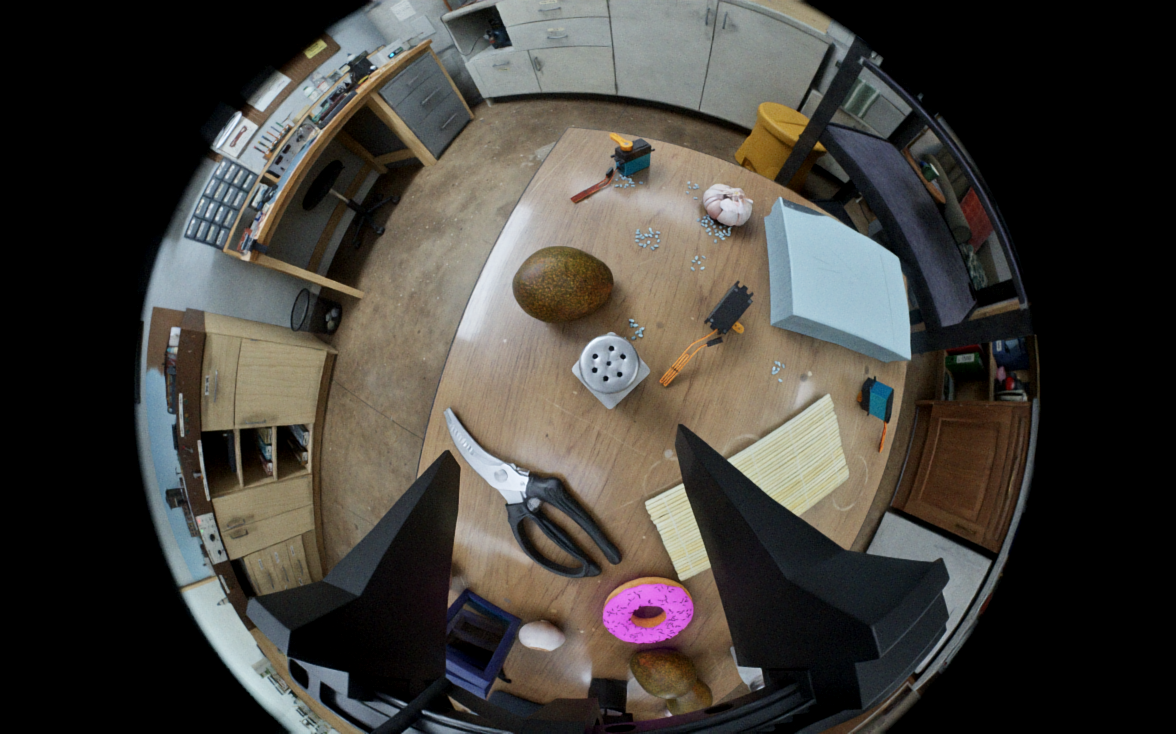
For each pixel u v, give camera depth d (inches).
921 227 9.49
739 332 9.86
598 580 10.79
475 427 11.47
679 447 3.32
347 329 47.10
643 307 10.63
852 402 9.32
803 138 14.06
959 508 12.13
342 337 47.33
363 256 47.07
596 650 10.76
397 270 45.22
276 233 28.05
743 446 10.10
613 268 10.78
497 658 8.08
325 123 14.31
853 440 9.29
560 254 8.13
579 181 10.99
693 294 10.38
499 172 42.68
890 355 7.85
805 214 7.80
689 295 10.40
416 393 44.00
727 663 9.77
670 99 33.10
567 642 10.95
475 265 42.75
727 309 8.25
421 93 26.11
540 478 10.63
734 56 15.93
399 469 44.62
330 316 43.86
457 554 11.66
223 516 16.01
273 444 32.70
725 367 10.22
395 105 23.74
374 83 15.29
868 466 9.08
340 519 47.97
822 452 9.28
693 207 10.33
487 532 11.42
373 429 45.55
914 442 30.23
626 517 10.67
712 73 22.23
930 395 30.20
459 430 11.16
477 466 10.92
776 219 8.65
